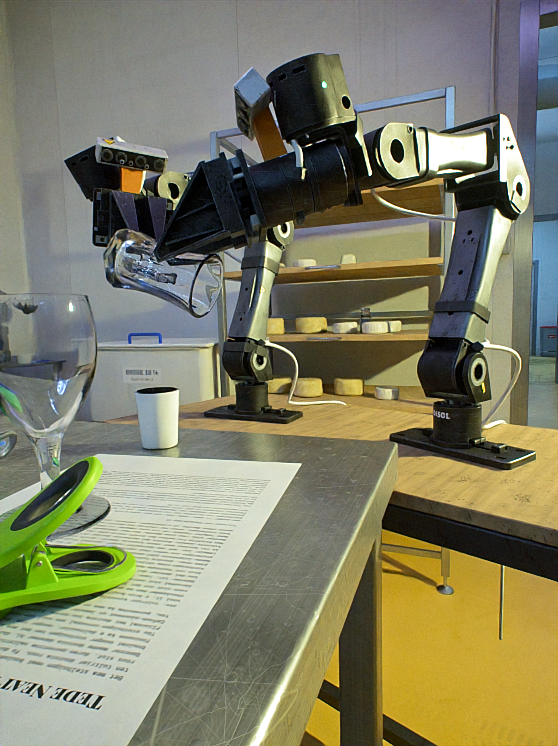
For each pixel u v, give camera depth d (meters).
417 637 1.470
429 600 1.657
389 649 1.421
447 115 1.522
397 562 1.917
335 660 1.382
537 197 6.220
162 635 0.198
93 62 2.671
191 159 2.522
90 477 0.222
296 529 0.293
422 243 2.155
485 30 1.972
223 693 0.166
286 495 0.350
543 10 1.890
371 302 2.268
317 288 2.355
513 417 2.100
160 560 0.259
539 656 1.374
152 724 0.154
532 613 1.570
